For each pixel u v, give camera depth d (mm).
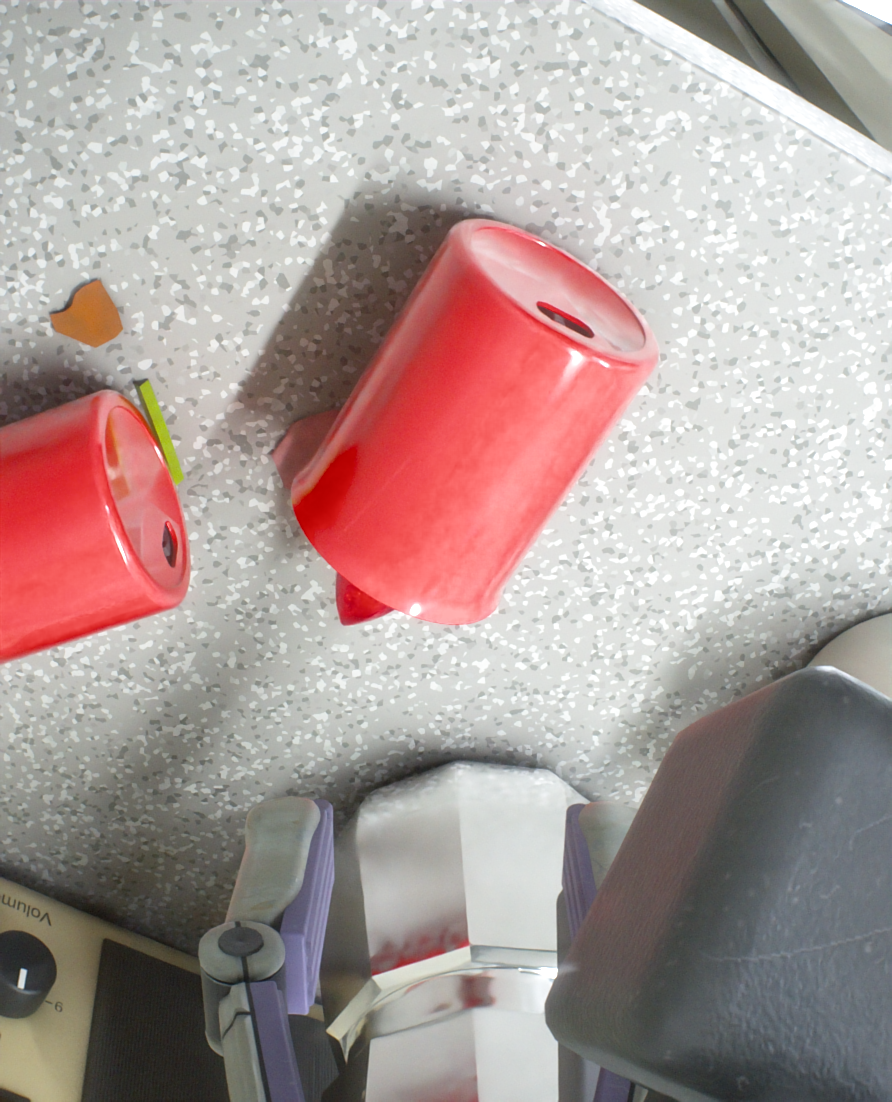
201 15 365
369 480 384
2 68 370
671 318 423
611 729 515
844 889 76
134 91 376
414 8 367
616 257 411
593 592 479
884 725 79
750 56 806
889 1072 74
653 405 439
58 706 499
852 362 433
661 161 394
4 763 513
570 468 383
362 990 457
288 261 408
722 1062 73
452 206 400
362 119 384
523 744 517
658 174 397
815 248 411
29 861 544
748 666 501
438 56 375
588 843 225
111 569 386
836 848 76
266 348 423
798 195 401
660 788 94
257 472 447
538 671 498
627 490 457
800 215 405
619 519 463
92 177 390
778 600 485
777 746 78
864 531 470
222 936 199
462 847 474
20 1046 486
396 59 375
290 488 450
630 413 441
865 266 415
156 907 561
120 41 368
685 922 75
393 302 416
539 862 475
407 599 393
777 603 485
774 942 74
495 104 383
